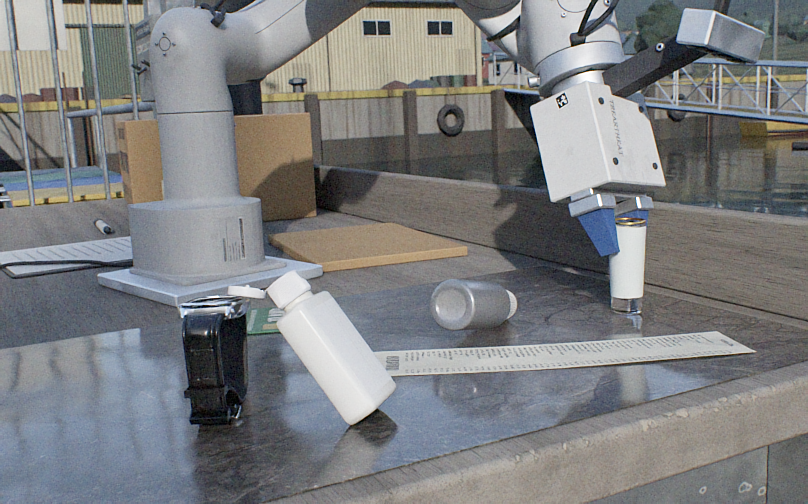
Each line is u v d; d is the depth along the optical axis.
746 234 0.693
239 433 0.475
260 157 1.384
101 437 0.479
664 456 0.477
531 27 0.714
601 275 0.858
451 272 0.909
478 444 0.444
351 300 0.792
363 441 0.455
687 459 0.486
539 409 0.490
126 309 0.804
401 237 1.092
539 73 0.717
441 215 1.151
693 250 0.747
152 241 0.876
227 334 0.542
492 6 0.774
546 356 0.589
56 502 0.399
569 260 0.909
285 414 0.501
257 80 0.969
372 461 0.429
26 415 0.520
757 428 0.511
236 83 0.948
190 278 0.850
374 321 0.710
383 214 1.317
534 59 0.719
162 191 1.631
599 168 0.658
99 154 4.413
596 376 0.544
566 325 0.670
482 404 0.503
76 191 2.803
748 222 0.690
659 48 0.652
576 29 0.689
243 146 1.369
